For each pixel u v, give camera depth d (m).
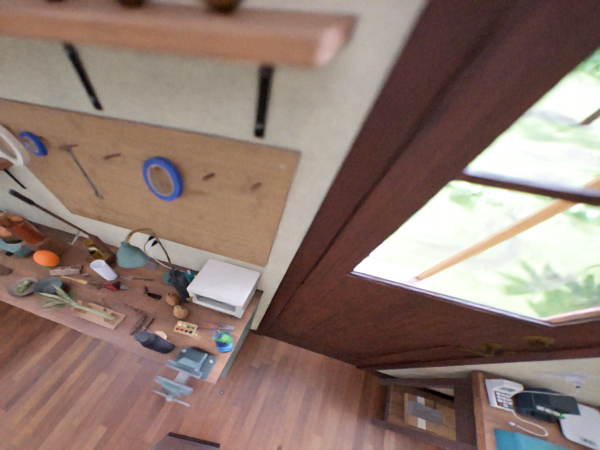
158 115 0.426
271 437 1.417
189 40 0.196
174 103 0.395
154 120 0.438
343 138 0.353
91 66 0.387
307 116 0.344
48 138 0.567
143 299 0.961
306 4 0.248
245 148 0.409
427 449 1.393
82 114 0.467
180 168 0.506
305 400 1.540
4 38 0.395
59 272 1.011
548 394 0.801
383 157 0.348
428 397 1.410
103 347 1.728
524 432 0.822
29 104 0.494
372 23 0.245
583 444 0.789
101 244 0.985
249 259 0.765
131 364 1.659
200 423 1.454
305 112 0.340
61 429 1.424
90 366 1.646
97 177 0.643
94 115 0.465
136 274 1.036
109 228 0.968
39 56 0.403
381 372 1.569
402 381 1.377
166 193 0.552
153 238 0.898
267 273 0.841
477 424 0.855
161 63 0.347
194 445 1.249
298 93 0.322
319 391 1.573
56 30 0.224
